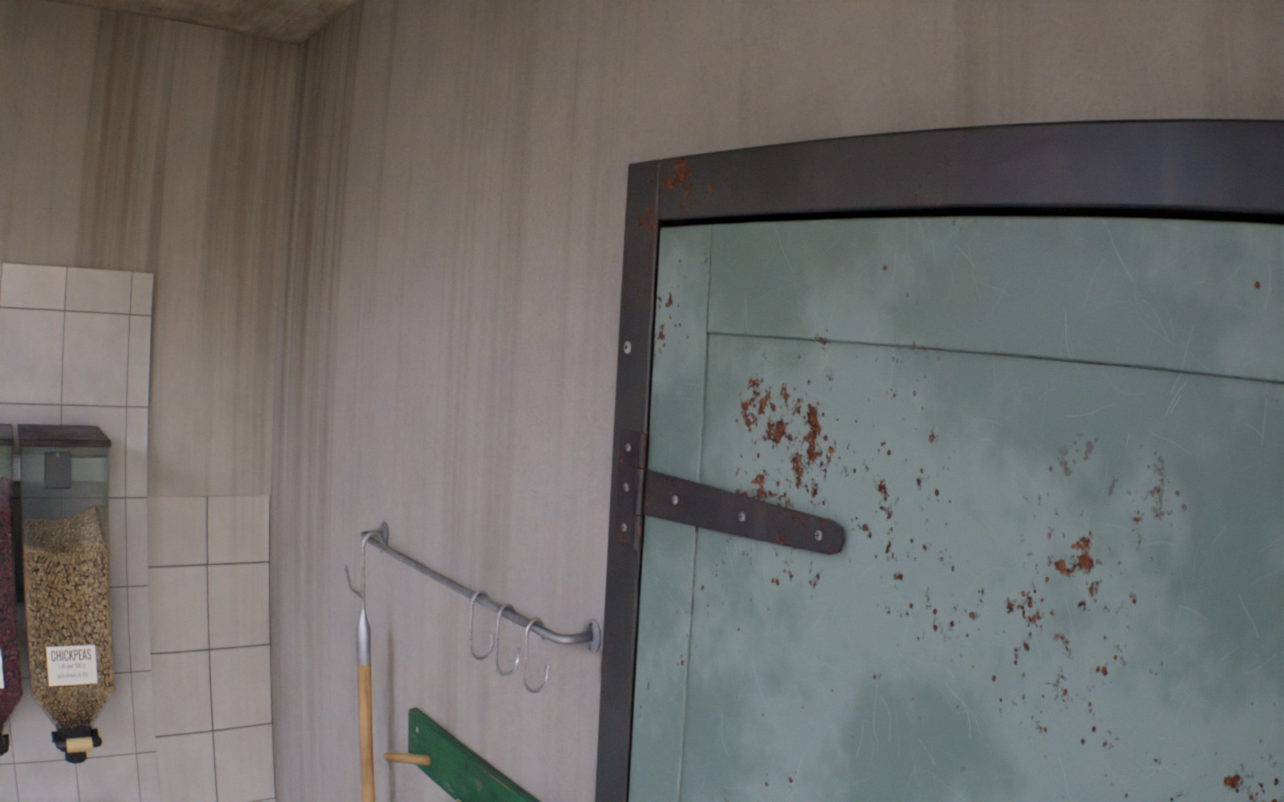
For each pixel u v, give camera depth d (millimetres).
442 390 1248
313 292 1643
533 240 1087
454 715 1221
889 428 666
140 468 1603
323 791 1620
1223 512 466
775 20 804
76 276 1477
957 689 613
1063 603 553
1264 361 443
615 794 891
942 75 672
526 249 1098
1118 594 522
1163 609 496
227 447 1748
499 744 1134
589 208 1006
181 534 1681
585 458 1005
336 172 1576
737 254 779
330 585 1563
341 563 1522
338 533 1532
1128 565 517
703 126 874
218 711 1751
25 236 1397
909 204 648
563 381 1037
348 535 1497
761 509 751
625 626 882
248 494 1788
